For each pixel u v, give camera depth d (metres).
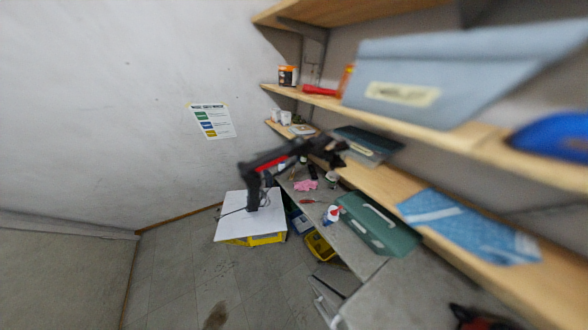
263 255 1.239
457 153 0.430
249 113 0.899
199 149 0.936
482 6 0.276
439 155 0.469
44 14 0.378
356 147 0.568
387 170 0.568
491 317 0.468
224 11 0.519
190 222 1.450
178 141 0.826
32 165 0.607
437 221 0.375
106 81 0.519
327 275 0.882
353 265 0.569
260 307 0.972
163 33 0.494
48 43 0.412
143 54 0.510
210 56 0.599
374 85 0.316
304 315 0.953
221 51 0.603
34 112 0.498
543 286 0.271
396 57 0.261
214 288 1.039
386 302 0.483
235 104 0.811
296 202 0.819
